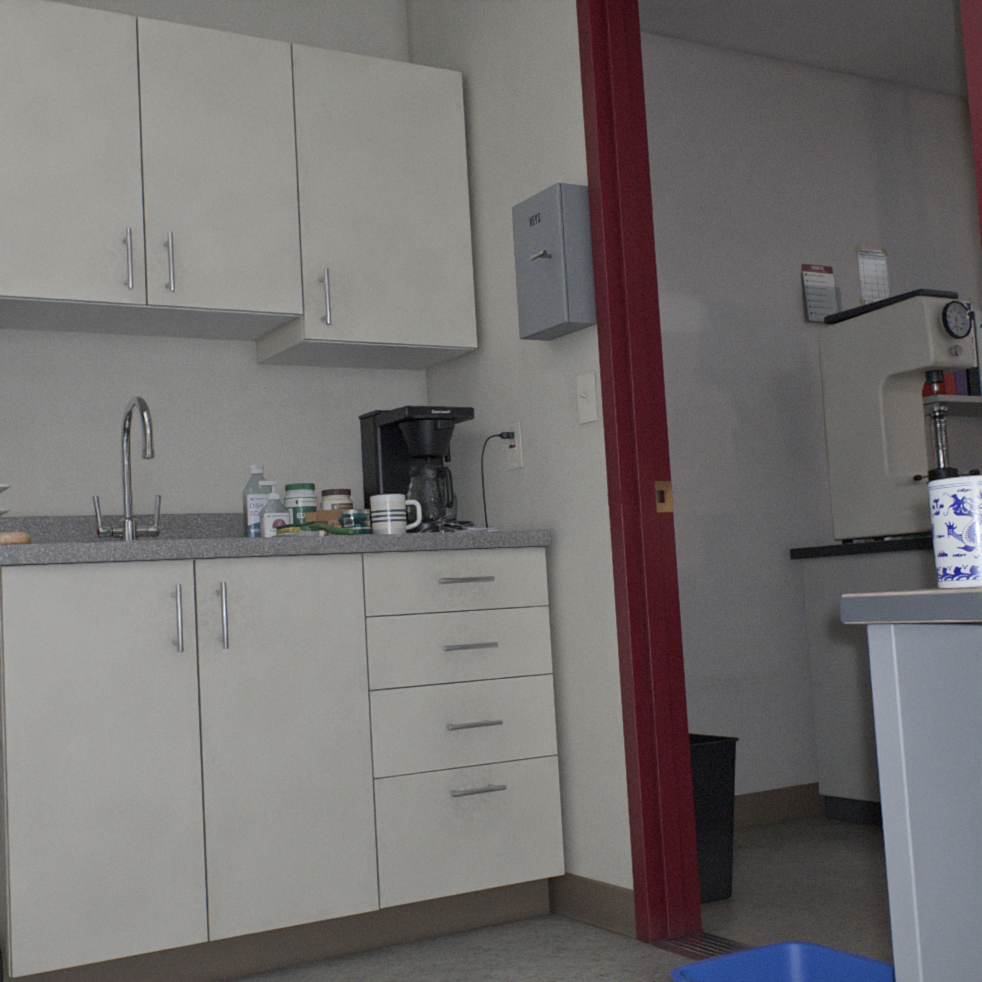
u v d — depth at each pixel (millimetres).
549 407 3205
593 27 3032
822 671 4234
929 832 1311
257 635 2802
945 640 1350
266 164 3209
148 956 2700
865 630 4076
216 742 2734
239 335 3415
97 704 2622
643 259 3037
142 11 3438
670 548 2993
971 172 5023
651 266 3047
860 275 4666
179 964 2730
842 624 4158
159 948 2635
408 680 2968
